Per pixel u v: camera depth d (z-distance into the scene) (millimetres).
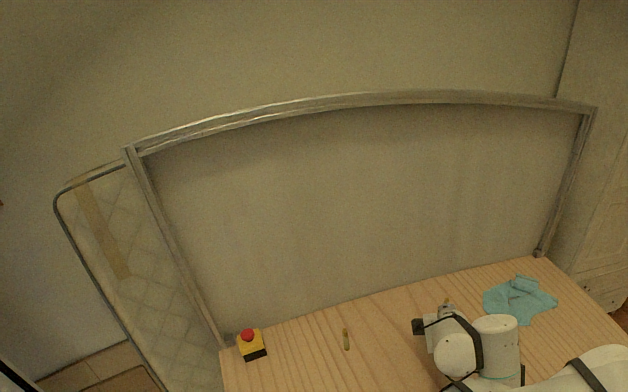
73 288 966
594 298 1886
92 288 1011
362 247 920
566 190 983
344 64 817
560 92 1081
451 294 1085
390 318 1017
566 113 761
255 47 680
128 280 844
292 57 745
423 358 930
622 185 1135
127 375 1317
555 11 798
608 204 1210
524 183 942
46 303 938
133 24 490
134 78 600
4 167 561
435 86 973
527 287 1092
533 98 666
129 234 762
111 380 1290
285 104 514
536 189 978
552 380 437
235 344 957
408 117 655
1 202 616
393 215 878
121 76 577
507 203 984
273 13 619
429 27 784
